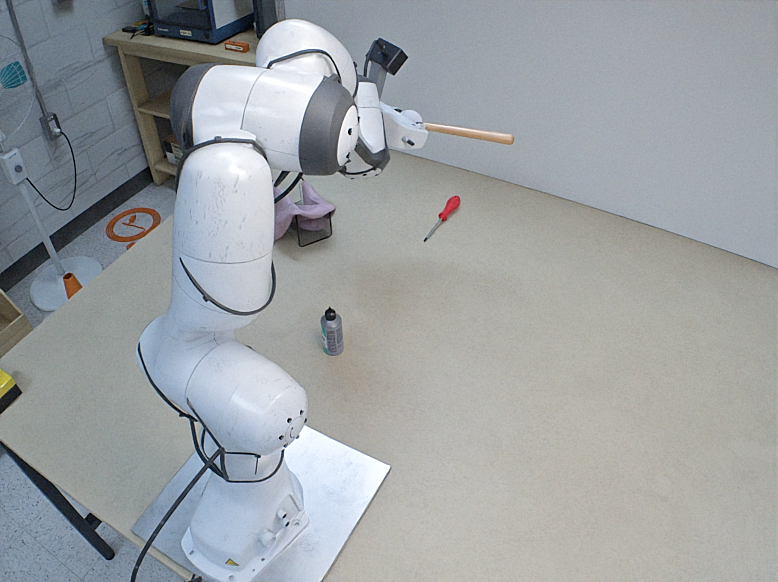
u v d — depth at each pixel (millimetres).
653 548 896
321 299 1317
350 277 1369
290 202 1371
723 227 1417
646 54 1248
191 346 671
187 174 560
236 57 2274
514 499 970
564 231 1499
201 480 978
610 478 994
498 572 878
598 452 1032
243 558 843
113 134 2867
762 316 1278
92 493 963
